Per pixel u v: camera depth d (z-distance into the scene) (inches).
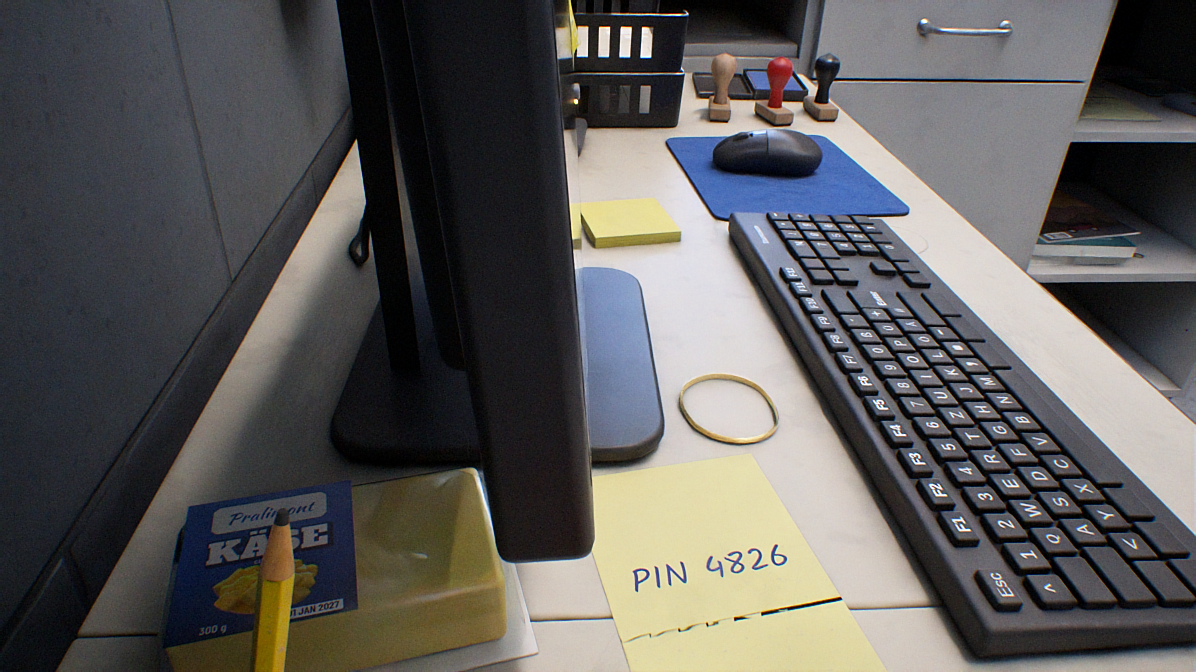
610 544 15.74
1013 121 52.23
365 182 17.22
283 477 17.17
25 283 13.82
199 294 20.97
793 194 31.18
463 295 8.21
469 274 8.06
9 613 13.30
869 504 16.92
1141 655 13.91
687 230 28.46
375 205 17.50
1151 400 20.37
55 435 14.62
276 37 27.53
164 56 19.14
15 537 13.47
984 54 49.88
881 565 15.50
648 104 40.69
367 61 15.94
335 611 12.33
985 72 50.46
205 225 21.40
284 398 19.53
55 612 14.56
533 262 8.02
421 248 10.98
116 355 16.78
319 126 32.94
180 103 19.97
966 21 48.78
